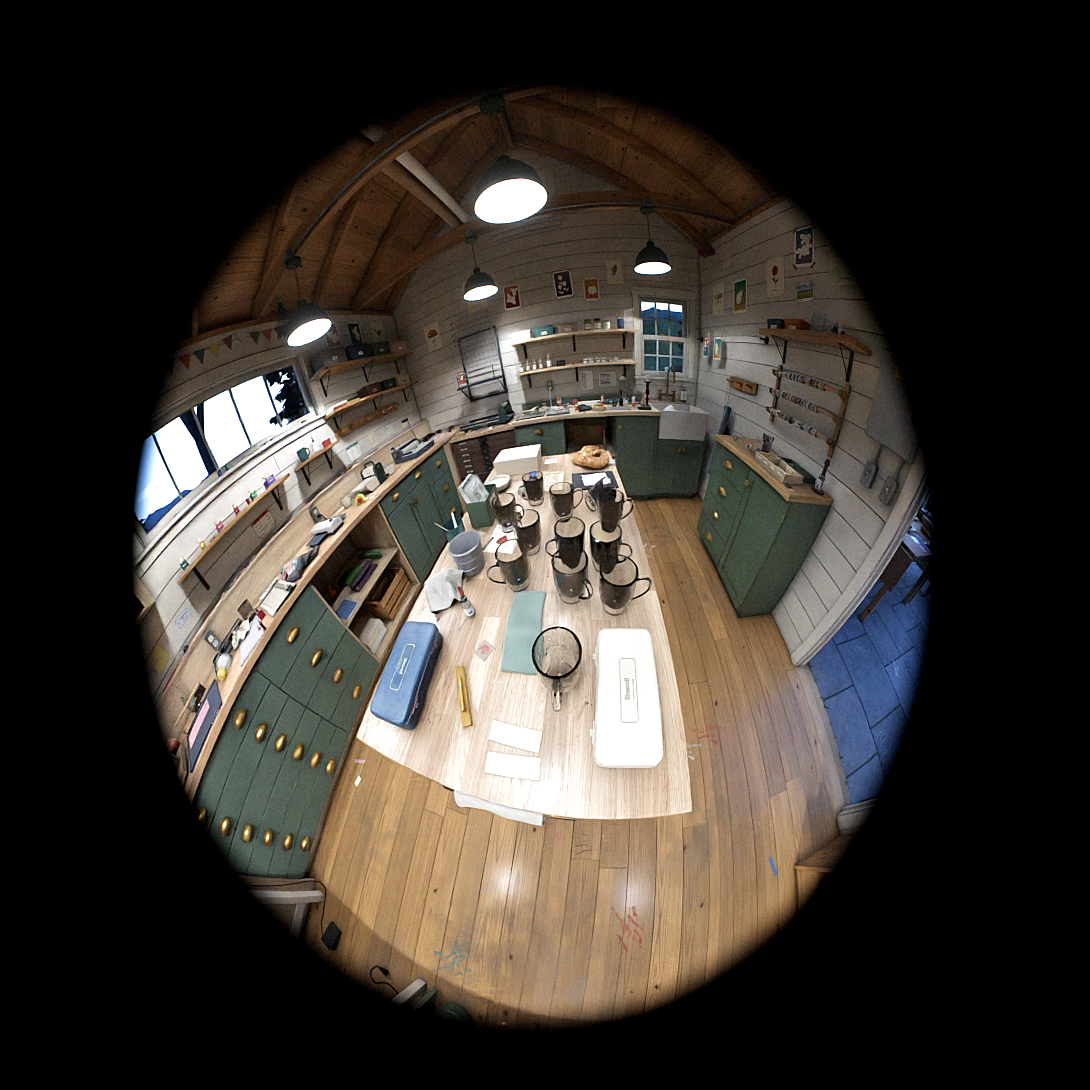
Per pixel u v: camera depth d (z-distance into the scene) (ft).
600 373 6.953
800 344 1.746
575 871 1.869
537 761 1.026
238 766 0.989
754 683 2.930
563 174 2.742
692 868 1.436
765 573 3.112
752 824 1.457
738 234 1.776
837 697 1.792
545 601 1.807
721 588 4.606
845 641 2.300
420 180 1.416
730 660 3.421
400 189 2.057
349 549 5.631
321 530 3.693
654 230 3.451
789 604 3.099
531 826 2.428
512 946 1.116
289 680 2.287
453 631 1.743
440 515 7.411
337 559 5.188
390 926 1.080
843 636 2.389
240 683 1.404
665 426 6.088
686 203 1.889
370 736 1.166
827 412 1.570
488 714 1.256
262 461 2.822
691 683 3.418
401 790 2.837
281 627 2.301
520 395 7.912
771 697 2.606
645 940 0.908
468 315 6.188
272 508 3.197
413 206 2.817
